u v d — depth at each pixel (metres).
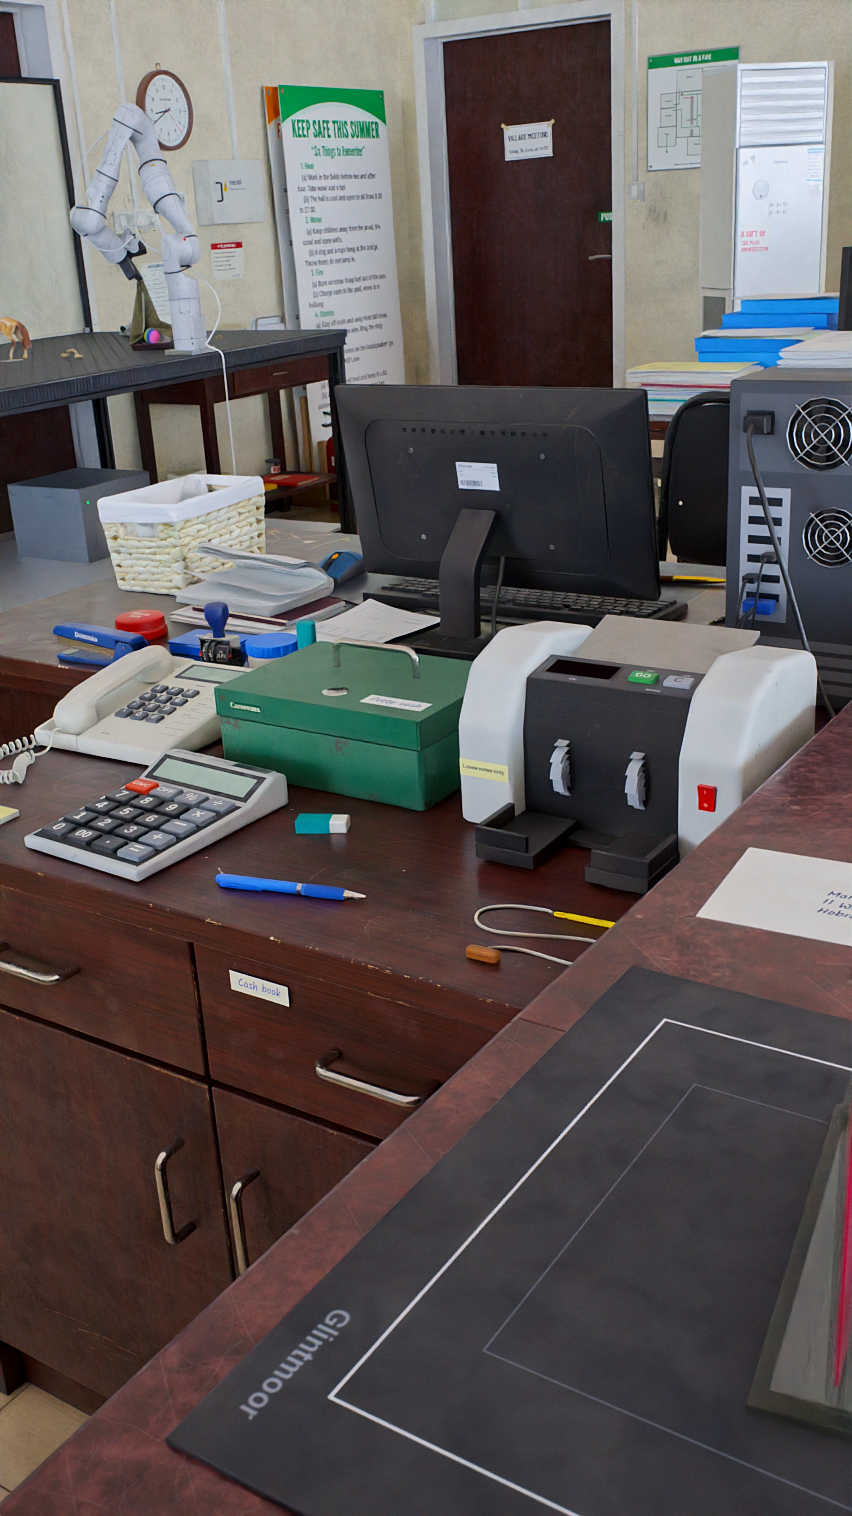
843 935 0.860
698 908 0.904
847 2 5.815
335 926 1.146
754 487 1.500
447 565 1.832
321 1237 0.633
